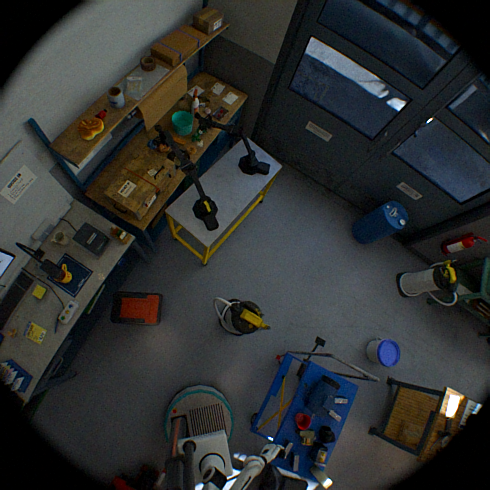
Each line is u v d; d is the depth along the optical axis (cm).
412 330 309.9
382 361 261.4
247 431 238.7
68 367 205.5
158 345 246.8
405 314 314.6
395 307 314.4
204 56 244.4
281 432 178.3
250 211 292.1
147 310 209.2
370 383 278.4
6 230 133.5
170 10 160.6
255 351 264.4
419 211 294.3
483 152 194.4
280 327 277.3
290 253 306.2
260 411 228.6
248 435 237.6
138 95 153.7
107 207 189.9
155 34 164.1
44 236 162.7
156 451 216.4
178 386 239.1
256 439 237.8
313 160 314.8
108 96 138.3
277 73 225.2
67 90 127.5
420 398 262.5
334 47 192.2
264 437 221.9
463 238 260.2
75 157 133.2
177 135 221.5
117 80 159.5
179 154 182.9
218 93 245.6
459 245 264.9
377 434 249.7
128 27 138.4
